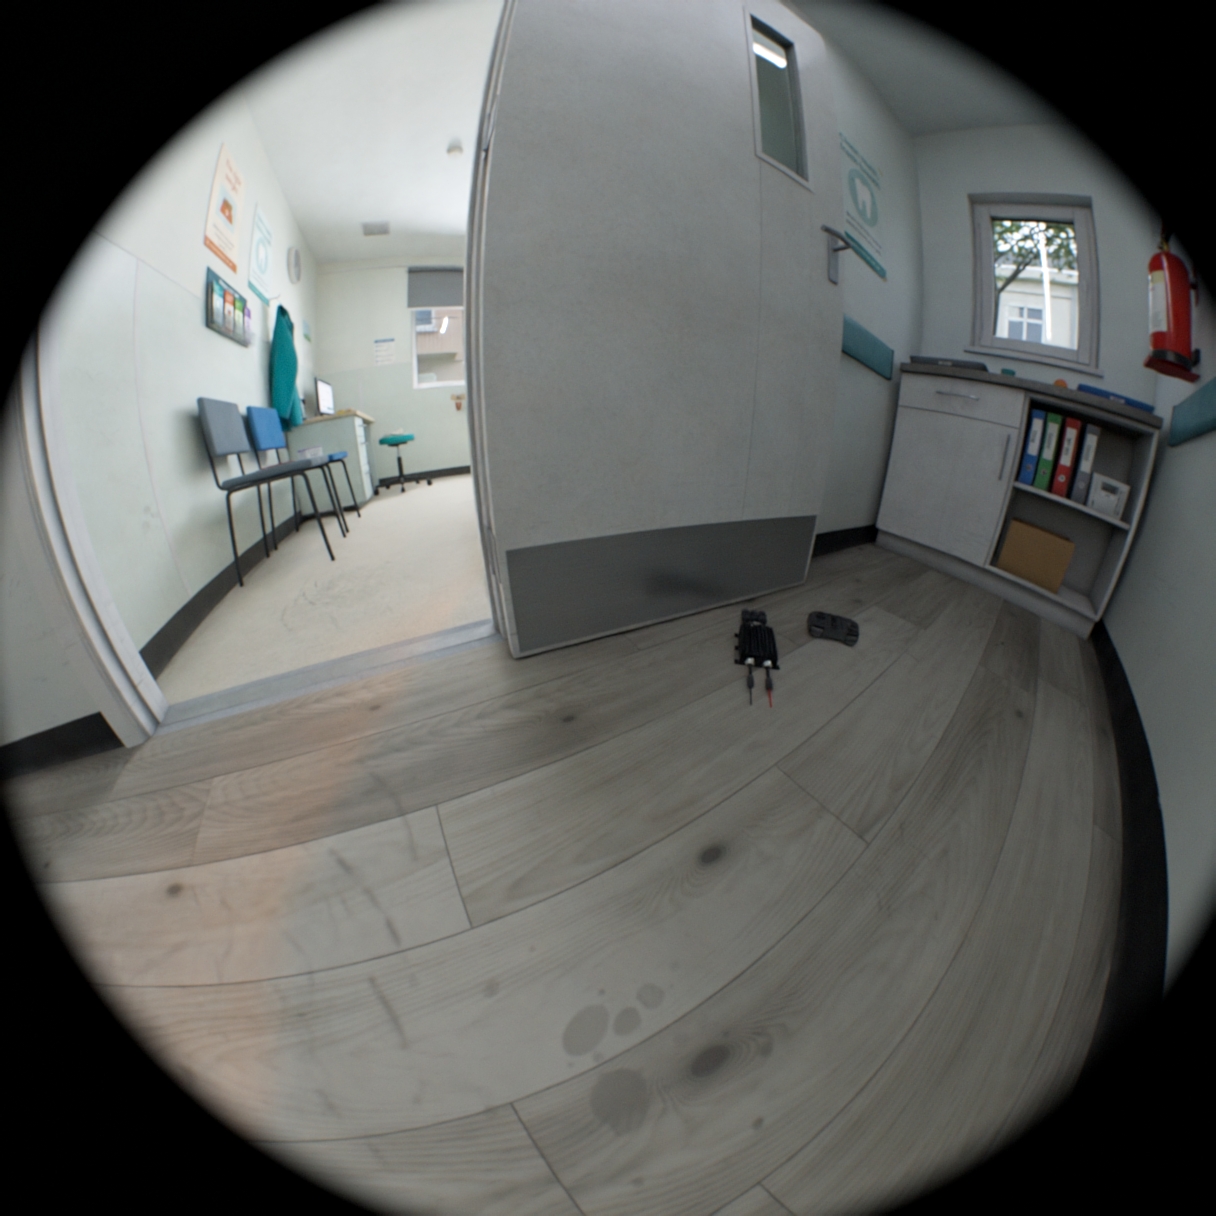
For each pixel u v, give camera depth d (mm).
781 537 948
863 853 356
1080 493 723
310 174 748
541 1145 94
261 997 131
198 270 443
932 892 285
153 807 246
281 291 1265
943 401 1071
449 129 833
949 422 1082
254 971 151
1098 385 609
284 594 975
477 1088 134
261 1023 106
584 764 505
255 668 615
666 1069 167
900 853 344
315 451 1443
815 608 966
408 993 202
